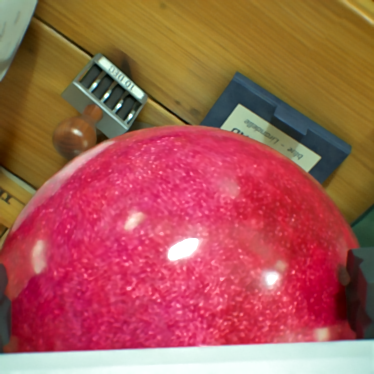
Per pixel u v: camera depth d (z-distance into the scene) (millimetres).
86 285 147
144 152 162
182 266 145
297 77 504
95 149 173
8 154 624
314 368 97
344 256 160
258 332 145
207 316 145
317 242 155
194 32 507
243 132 526
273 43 494
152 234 147
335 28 476
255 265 147
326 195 172
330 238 159
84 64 549
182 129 172
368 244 545
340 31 476
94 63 536
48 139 602
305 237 154
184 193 152
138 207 150
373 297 138
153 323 144
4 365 102
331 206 169
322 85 502
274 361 99
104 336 146
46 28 541
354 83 494
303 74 501
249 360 100
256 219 151
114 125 508
